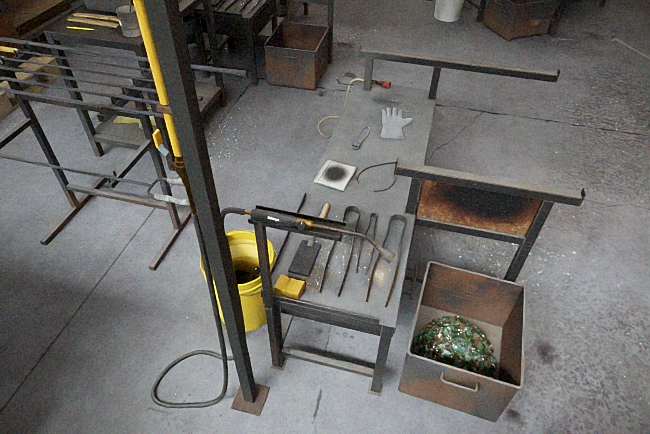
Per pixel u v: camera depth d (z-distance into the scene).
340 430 1.746
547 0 4.005
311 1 3.536
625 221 2.556
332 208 1.853
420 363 1.630
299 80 3.451
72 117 3.233
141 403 1.811
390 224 1.793
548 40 4.202
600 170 2.872
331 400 1.827
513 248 2.406
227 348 1.983
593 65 3.865
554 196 1.605
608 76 3.732
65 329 2.040
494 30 4.260
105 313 2.101
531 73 2.226
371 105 2.406
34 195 2.658
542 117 3.293
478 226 1.801
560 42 4.175
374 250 1.697
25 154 2.929
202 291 2.193
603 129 3.198
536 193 1.616
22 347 1.977
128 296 2.168
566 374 1.914
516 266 1.880
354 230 1.729
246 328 2.020
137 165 2.862
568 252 2.390
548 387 1.874
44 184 2.727
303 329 2.052
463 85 3.606
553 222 2.544
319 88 3.557
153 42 0.818
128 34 2.302
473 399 1.676
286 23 3.623
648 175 2.842
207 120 3.223
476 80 3.664
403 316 2.106
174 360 1.927
